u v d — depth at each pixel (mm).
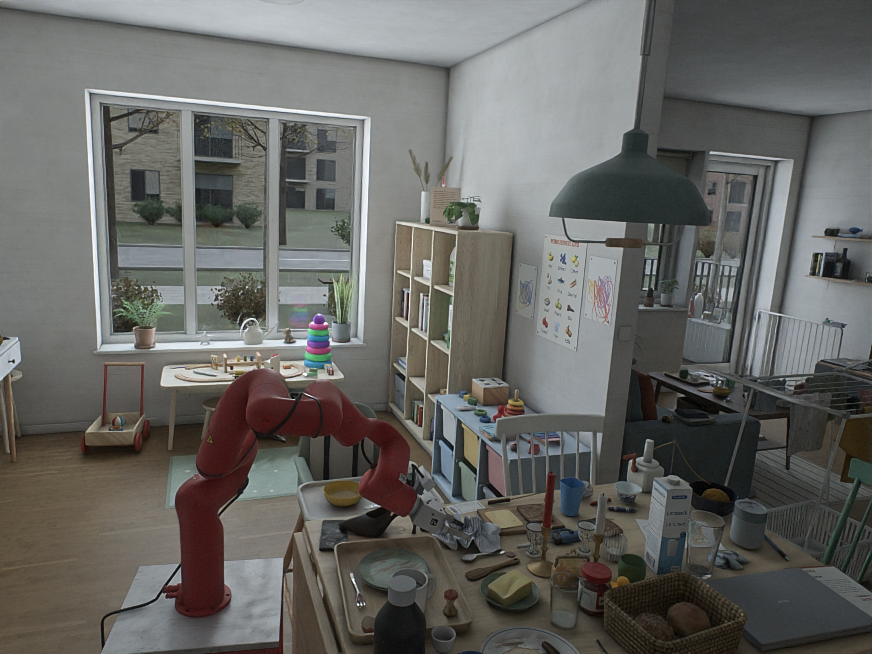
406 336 4854
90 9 3575
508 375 3810
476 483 3156
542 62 3376
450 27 3539
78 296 4075
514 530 1757
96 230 4207
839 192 5636
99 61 3859
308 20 3555
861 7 2844
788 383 6158
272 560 1665
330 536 1682
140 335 4249
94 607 2483
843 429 2643
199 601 1437
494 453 2977
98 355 4186
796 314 6063
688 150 5586
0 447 3904
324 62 4307
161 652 1320
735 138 5624
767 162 6057
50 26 3739
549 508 1557
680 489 1621
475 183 4214
